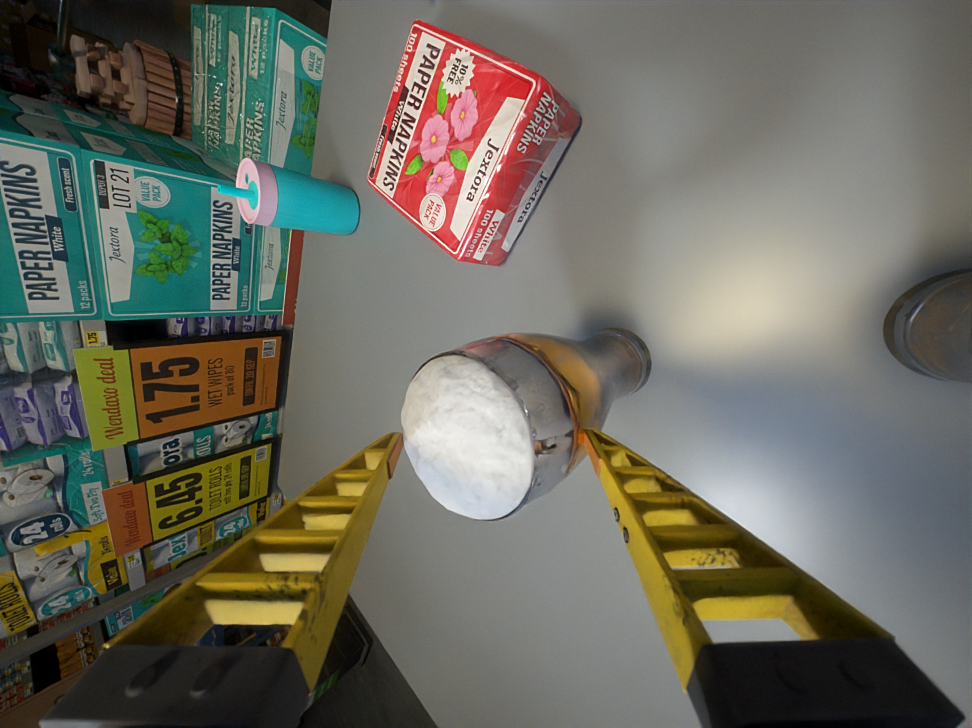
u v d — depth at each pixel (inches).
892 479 8.52
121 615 59.45
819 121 8.40
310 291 24.89
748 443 10.27
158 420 35.73
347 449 24.93
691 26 9.63
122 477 37.59
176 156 27.05
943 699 2.26
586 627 14.70
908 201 7.72
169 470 39.14
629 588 13.25
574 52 11.64
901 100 7.56
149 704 2.33
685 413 11.20
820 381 9.09
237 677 2.48
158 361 33.03
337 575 3.46
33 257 20.91
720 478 10.85
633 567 13.03
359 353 22.18
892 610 8.83
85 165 20.52
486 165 10.92
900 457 8.38
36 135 19.12
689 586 3.21
